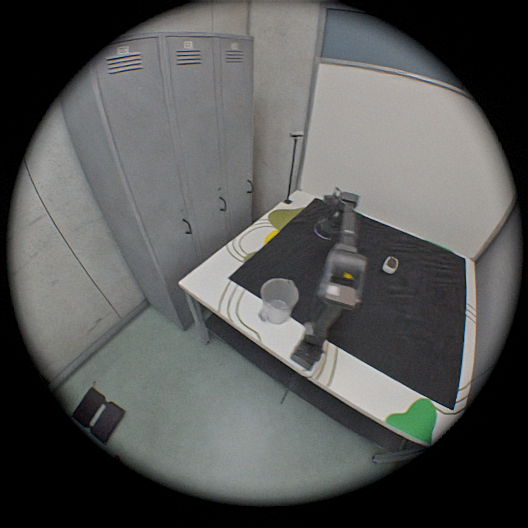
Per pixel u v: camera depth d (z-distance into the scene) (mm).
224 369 1547
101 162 863
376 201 1615
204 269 1243
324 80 1355
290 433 1273
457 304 1127
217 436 1242
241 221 1763
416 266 1332
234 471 1107
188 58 830
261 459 1163
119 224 1159
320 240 1469
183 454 1151
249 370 1551
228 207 1538
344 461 1152
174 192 1097
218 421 1305
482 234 1280
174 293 1422
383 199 1576
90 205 1165
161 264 1222
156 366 1525
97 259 1329
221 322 1565
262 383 1491
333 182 1733
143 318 1794
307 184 1878
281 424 1310
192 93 932
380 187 1542
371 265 1322
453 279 1262
